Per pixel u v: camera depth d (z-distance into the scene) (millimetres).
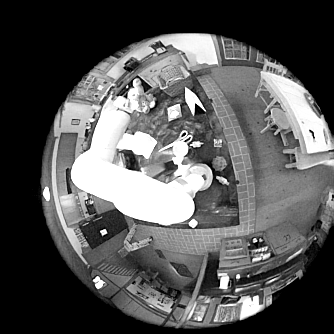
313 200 545
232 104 995
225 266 740
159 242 2019
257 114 891
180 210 156
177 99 397
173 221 153
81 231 790
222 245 1162
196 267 1808
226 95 980
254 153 1053
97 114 941
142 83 753
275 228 932
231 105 1004
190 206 172
